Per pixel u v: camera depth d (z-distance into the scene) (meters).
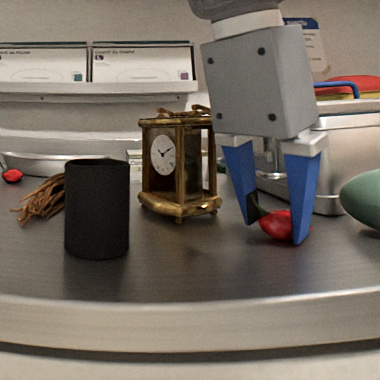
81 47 0.695
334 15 0.735
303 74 0.201
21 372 0.140
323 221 0.232
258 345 0.125
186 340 0.130
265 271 0.162
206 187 0.423
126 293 0.152
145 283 0.162
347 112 0.268
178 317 0.135
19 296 0.147
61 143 0.689
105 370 0.137
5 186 0.444
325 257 0.168
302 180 0.183
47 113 0.729
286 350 0.136
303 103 0.195
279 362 0.129
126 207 0.219
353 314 0.124
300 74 0.199
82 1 0.810
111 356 0.144
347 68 0.687
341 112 0.268
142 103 0.717
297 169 0.187
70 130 0.712
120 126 0.705
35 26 0.800
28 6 0.820
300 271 0.156
